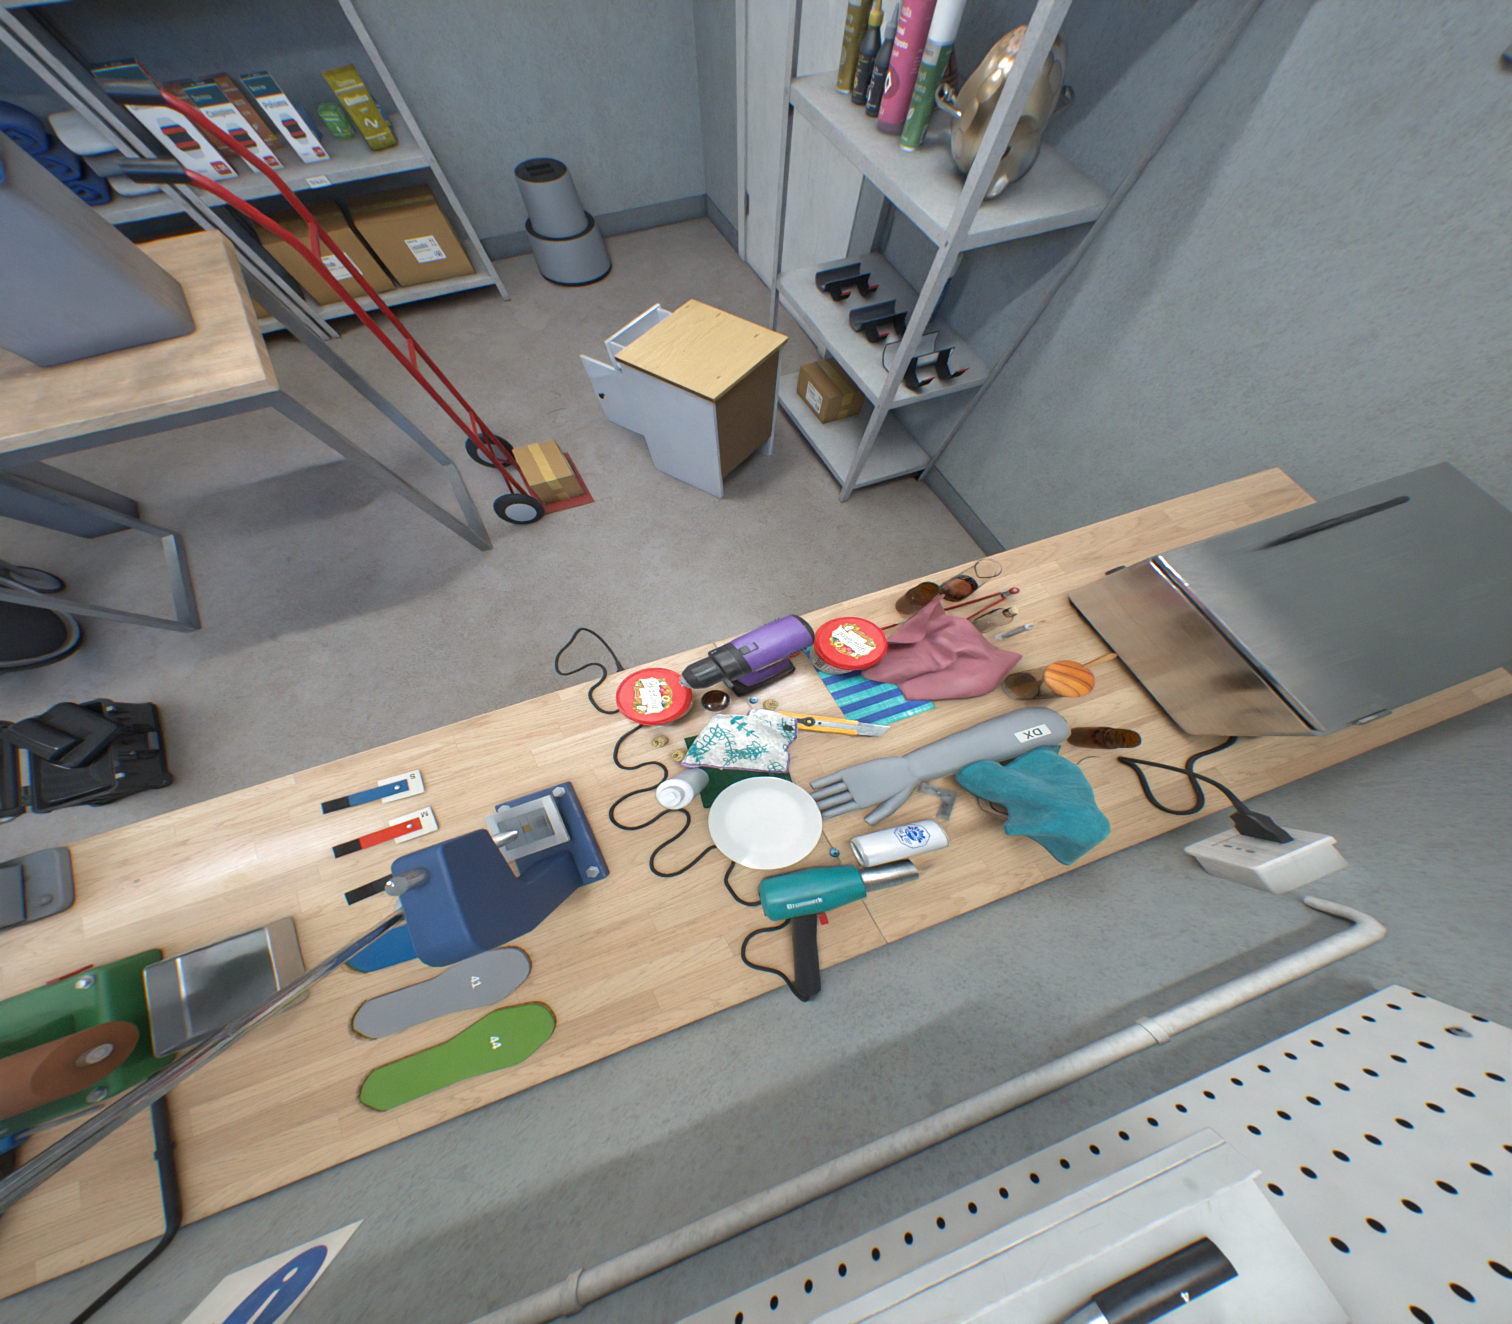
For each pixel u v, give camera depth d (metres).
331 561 1.730
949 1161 0.308
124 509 1.743
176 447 1.891
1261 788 0.637
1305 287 0.742
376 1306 0.341
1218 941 0.416
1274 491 0.792
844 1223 0.293
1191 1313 0.185
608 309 2.154
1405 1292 0.188
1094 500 1.252
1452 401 0.673
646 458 1.888
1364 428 0.761
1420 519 0.571
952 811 0.625
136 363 0.894
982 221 0.861
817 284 1.415
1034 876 0.600
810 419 1.807
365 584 1.701
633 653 1.623
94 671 1.591
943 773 0.597
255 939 0.570
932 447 1.728
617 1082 0.499
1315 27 0.622
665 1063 0.503
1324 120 0.651
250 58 1.492
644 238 2.312
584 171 2.039
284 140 1.641
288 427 1.926
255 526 1.776
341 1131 0.514
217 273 0.974
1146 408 1.030
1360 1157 0.232
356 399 1.976
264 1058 0.535
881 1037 0.437
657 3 1.653
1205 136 0.756
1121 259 0.936
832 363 1.716
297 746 1.515
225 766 1.493
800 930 0.535
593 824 0.617
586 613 1.670
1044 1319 0.184
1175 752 0.652
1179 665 0.599
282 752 1.508
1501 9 0.517
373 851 0.605
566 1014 0.550
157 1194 0.497
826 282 1.418
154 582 1.698
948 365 1.324
